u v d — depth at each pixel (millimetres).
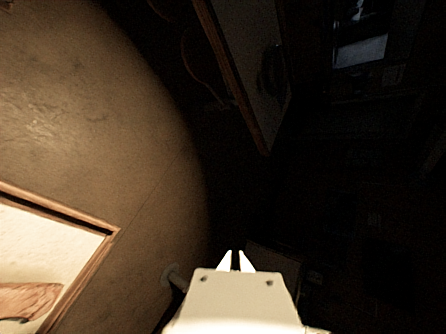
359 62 2748
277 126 1316
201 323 61
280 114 1347
